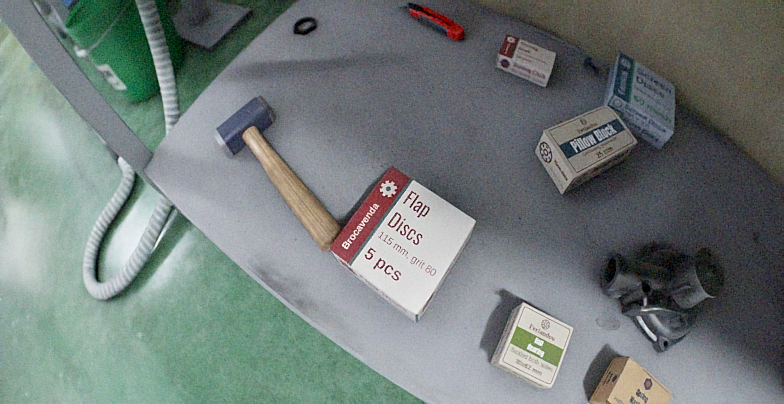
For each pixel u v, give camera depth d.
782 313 0.304
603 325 0.347
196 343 0.533
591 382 0.319
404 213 0.377
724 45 0.385
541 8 0.596
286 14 0.639
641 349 0.327
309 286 0.389
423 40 0.572
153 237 0.596
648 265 0.329
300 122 0.499
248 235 0.420
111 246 0.625
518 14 0.639
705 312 0.334
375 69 0.542
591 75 0.528
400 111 0.499
